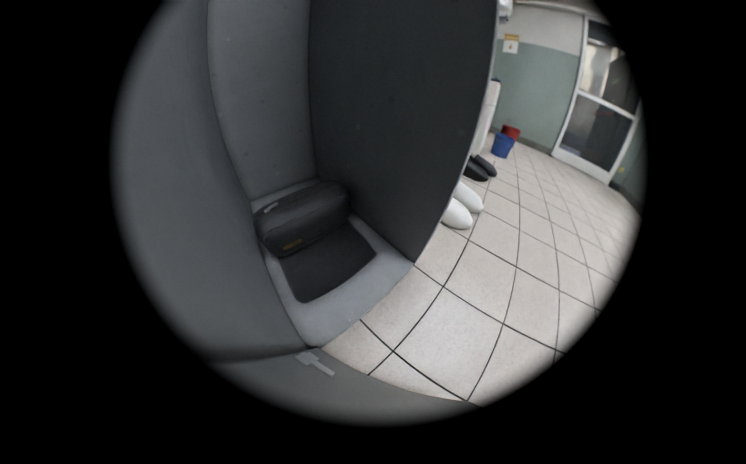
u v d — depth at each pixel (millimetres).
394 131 228
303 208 258
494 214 516
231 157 317
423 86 170
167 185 57
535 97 1348
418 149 206
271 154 410
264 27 241
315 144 492
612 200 457
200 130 148
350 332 193
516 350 102
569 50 754
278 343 81
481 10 88
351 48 234
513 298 218
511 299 218
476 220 495
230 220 178
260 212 220
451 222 455
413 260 294
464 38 114
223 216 157
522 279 258
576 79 826
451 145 169
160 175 50
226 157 279
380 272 274
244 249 179
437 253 381
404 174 240
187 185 88
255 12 204
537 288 216
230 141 302
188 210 78
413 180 230
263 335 72
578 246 276
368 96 243
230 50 213
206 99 185
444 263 350
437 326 202
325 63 308
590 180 810
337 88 302
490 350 125
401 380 105
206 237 91
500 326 167
